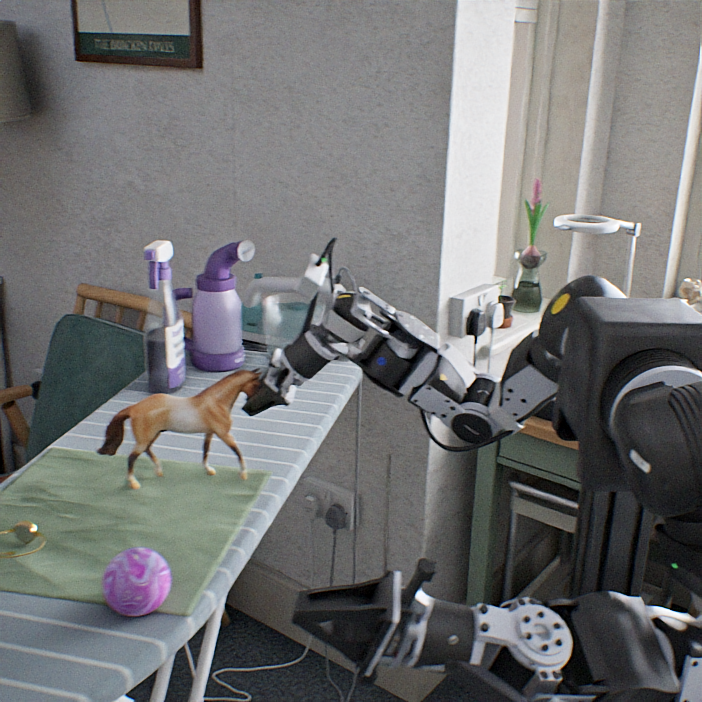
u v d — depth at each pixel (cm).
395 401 188.6
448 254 173.8
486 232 184.5
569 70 211.8
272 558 227.4
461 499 204.4
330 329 114.0
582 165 216.8
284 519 220.6
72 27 218.6
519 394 108.9
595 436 82.0
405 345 111.9
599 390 81.3
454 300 178.0
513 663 69.4
